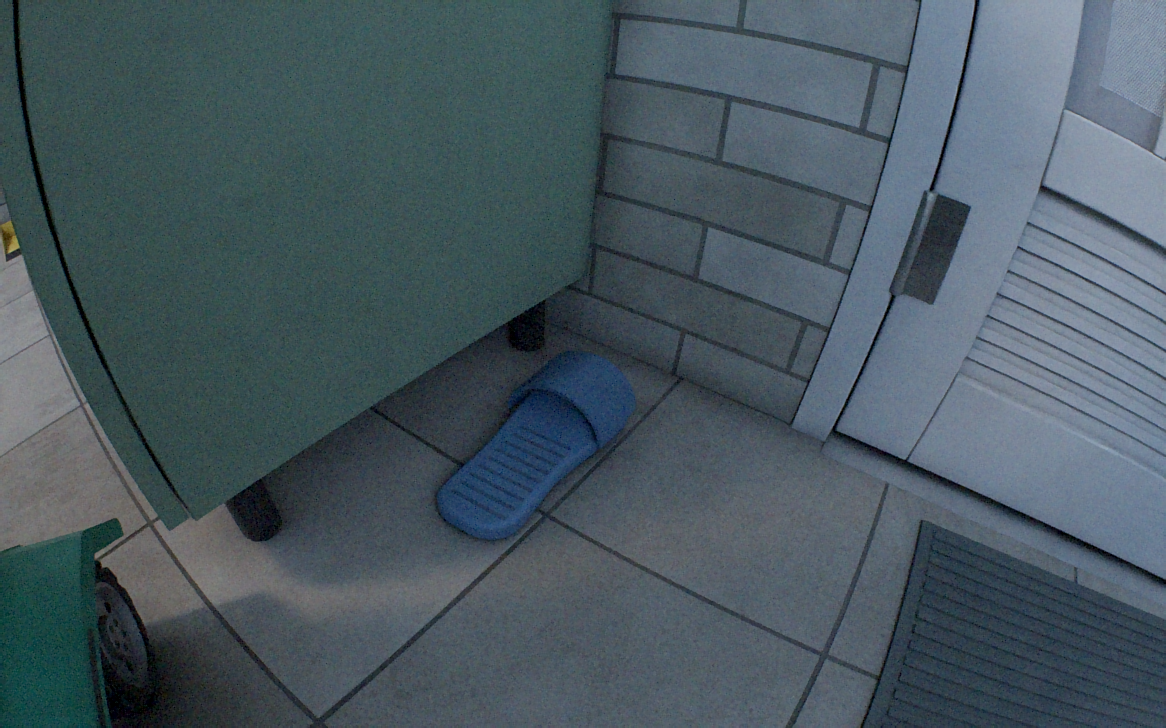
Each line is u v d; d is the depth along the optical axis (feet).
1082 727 0.812
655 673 1.120
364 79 0.944
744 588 1.320
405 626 1.174
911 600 1.254
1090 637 1.044
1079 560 1.308
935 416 1.542
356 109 0.966
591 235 1.949
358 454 1.616
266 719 0.913
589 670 1.122
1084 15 0.786
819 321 1.616
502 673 1.101
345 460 1.590
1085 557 1.311
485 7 1.084
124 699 0.702
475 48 1.129
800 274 1.580
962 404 1.467
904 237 1.326
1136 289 1.000
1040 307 1.212
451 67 1.104
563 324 2.244
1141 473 1.126
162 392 0.856
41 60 0.436
